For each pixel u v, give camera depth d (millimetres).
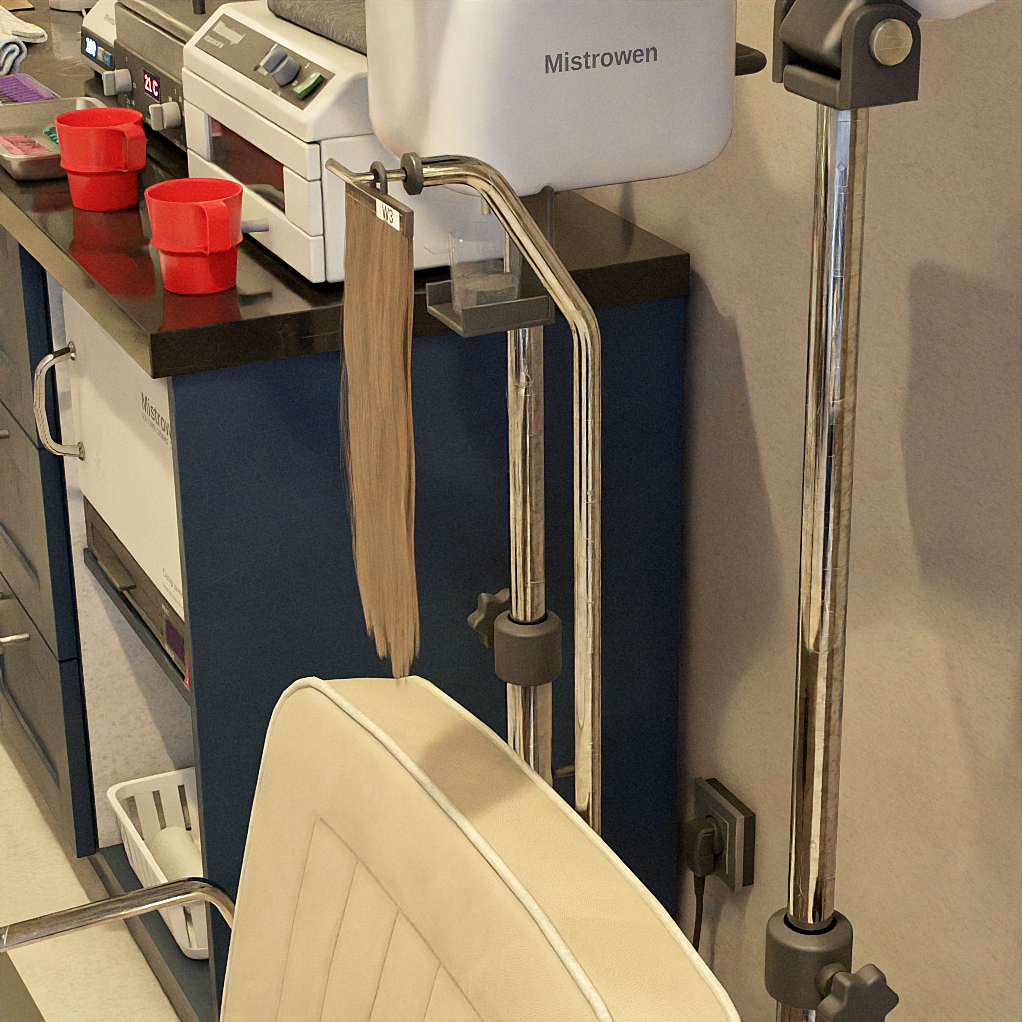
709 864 2300
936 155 1806
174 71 2454
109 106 2727
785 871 2234
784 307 2054
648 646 2309
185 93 2303
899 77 1257
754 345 2114
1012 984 1909
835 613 1399
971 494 1842
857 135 1290
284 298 2055
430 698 1520
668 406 2222
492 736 1469
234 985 1601
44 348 2513
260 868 1561
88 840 2740
